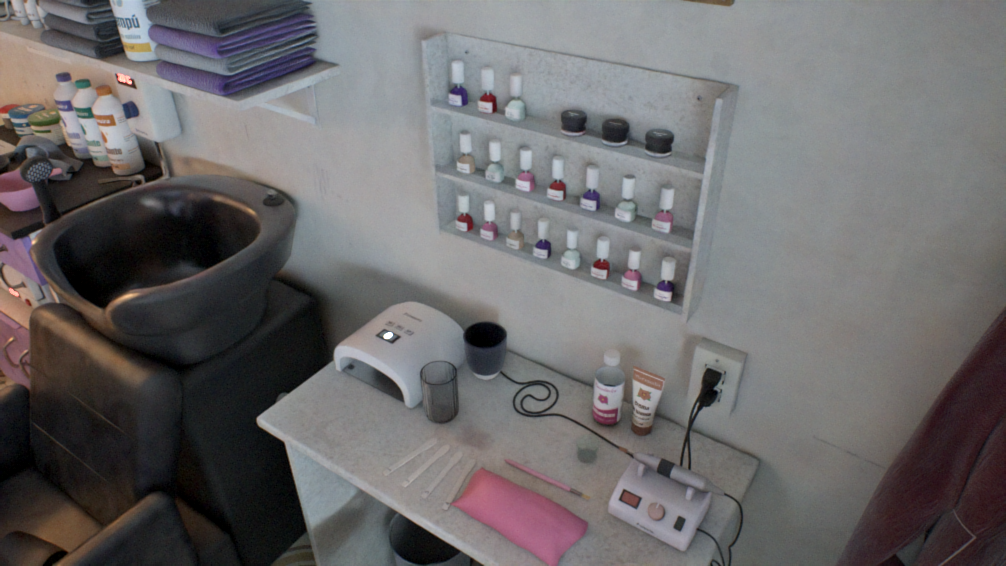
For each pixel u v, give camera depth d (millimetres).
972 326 926
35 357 1549
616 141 1042
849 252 973
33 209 1744
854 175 922
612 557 1065
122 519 1323
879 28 829
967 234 878
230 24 1189
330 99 1435
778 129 950
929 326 958
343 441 1263
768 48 910
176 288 1324
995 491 894
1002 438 875
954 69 806
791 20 879
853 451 1118
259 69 1268
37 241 1474
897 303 968
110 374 1393
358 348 1334
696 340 1192
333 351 1900
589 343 1339
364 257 1621
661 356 1253
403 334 1364
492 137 1228
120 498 1443
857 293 994
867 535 1066
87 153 1979
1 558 1372
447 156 1287
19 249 1719
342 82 1392
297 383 1757
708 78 972
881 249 947
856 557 1092
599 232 1191
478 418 1306
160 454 1397
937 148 853
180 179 1705
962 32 785
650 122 1043
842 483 1159
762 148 975
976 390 892
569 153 1151
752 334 1124
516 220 1240
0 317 2130
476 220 1345
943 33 796
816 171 948
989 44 777
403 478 1193
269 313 1665
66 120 1925
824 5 850
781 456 1204
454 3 1154
